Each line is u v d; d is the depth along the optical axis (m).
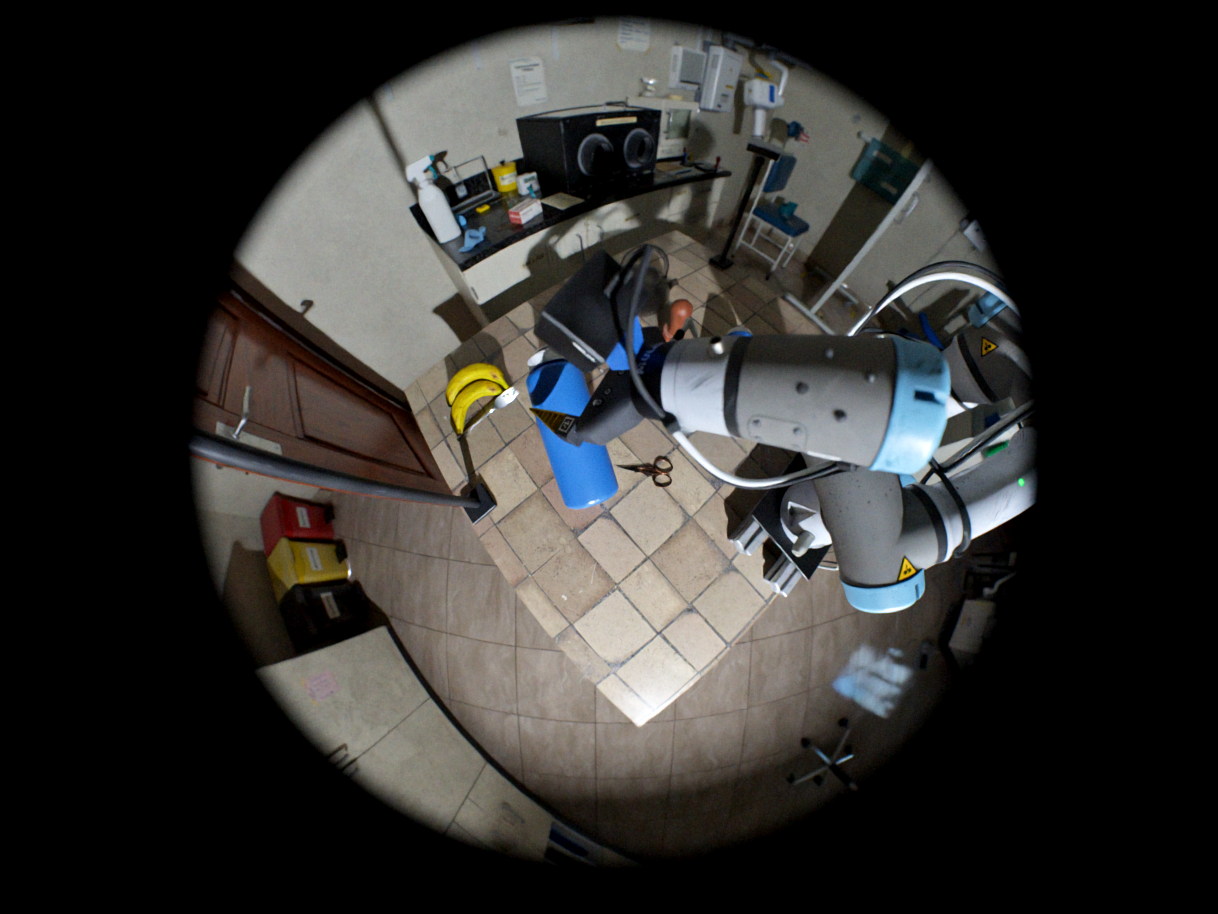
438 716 0.701
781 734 0.756
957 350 0.106
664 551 0.417
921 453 0.059
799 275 1.817
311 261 0.460
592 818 0.598
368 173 0.402
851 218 1.253
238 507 0.592
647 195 0.783
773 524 0.385
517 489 0.452
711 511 0.439
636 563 0.411
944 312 1.047
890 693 0.731
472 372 0.469
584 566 0.409
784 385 0.093
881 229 0.742
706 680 0.902
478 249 0.580
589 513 0.439
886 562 0.103
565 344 0.135
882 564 0.104
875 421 0.069
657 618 0.380
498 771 0.673
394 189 0.510
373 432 0.791
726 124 0.997
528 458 0.471
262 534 0.685
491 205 0.690
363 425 0.752
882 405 0.065
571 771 0.727
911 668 0.763
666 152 0.832
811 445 0.096
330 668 0.472
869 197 1.014
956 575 0.927
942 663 0.708
